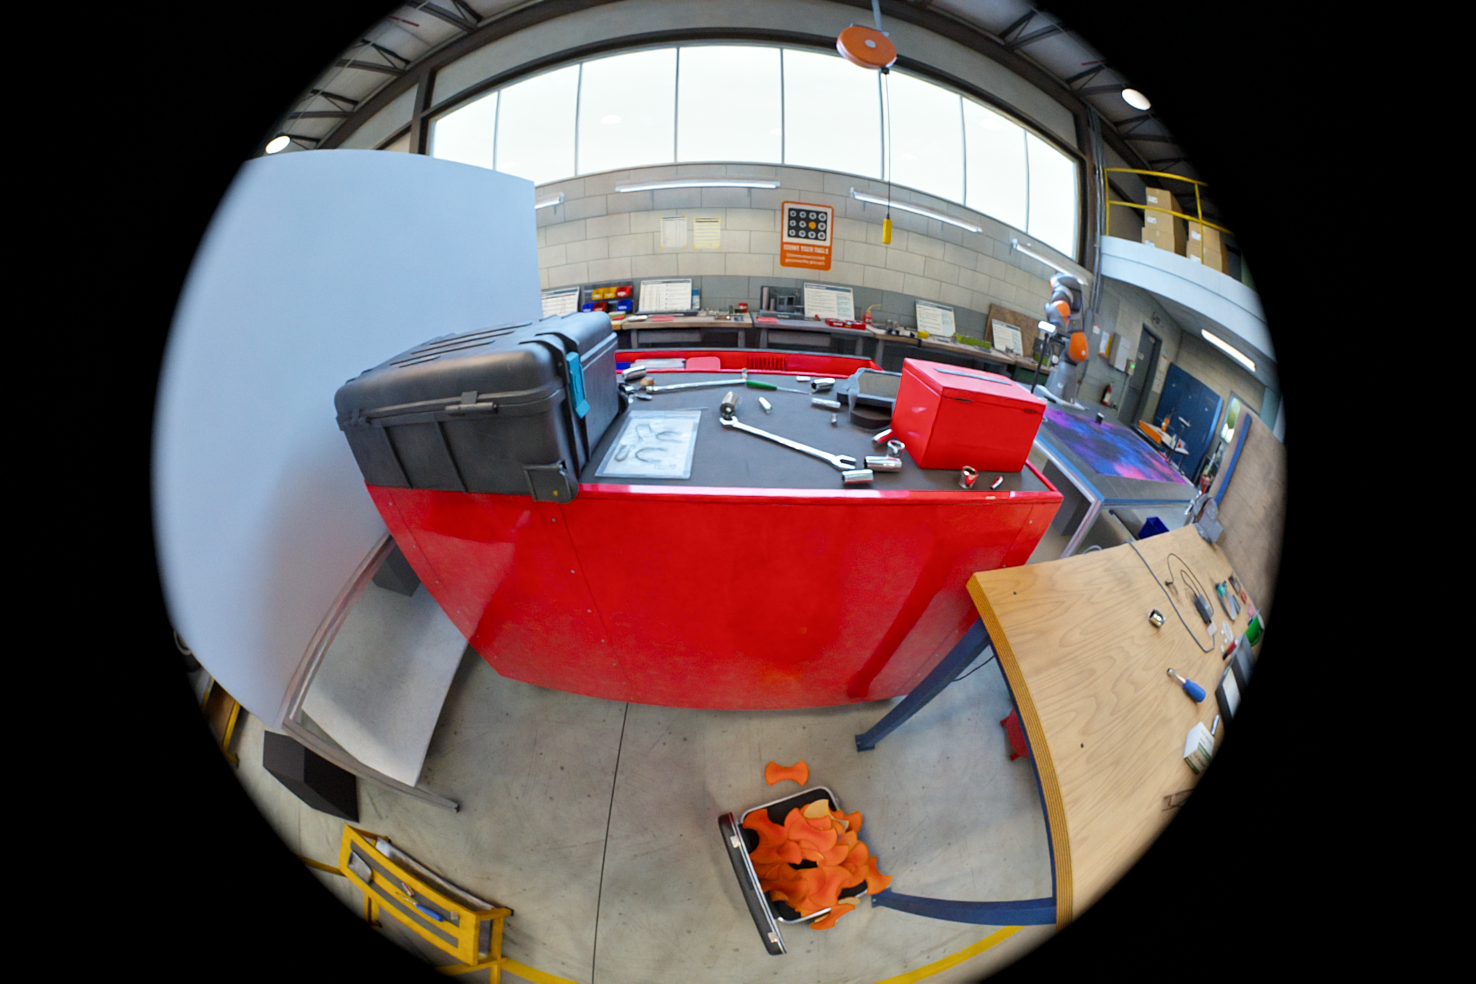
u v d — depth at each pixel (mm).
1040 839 372
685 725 1061
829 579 595
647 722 1063
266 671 176
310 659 323
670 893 523
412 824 464
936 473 563
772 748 984
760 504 505
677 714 1097
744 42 1432
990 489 519
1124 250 1437
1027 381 2997
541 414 409
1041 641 372
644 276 2735
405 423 400
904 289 2668
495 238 1001
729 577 595
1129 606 357
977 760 790
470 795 677
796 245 2545
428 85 1134
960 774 765
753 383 872
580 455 525
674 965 266
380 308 561
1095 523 1502
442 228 702
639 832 708
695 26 1316
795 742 997
